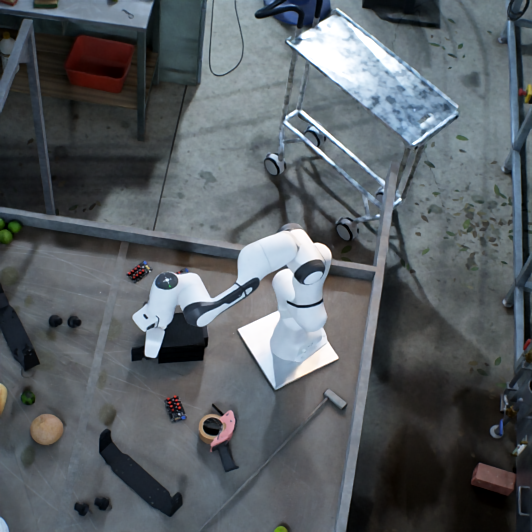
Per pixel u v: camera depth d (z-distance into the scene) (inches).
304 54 173.79
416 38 229.24
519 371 169.43
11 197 195.30
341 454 143.80
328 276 159.48
